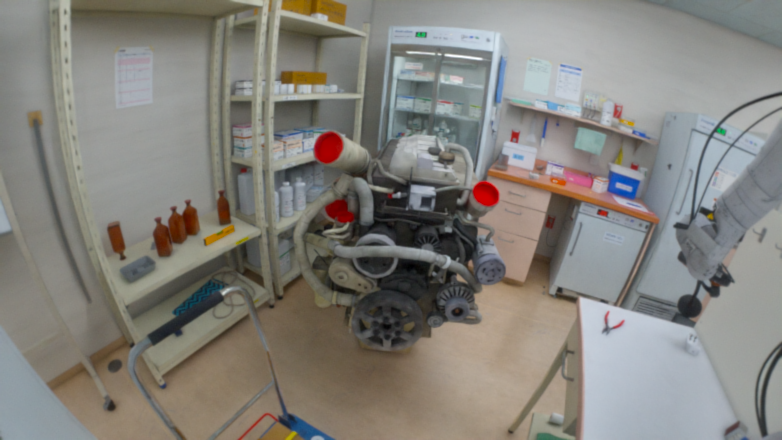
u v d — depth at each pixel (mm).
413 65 2009
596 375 575
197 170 1568
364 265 1094
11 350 201
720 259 297
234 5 1107
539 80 2210
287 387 1310
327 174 2810
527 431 1159
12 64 505
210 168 1654
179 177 1463
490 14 2170
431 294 1250
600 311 804
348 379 1417
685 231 354
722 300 584
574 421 531
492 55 1748
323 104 2460
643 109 1870
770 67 1133
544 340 1755
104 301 1118
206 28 1283
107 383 984
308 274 1266
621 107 1951
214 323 1417
